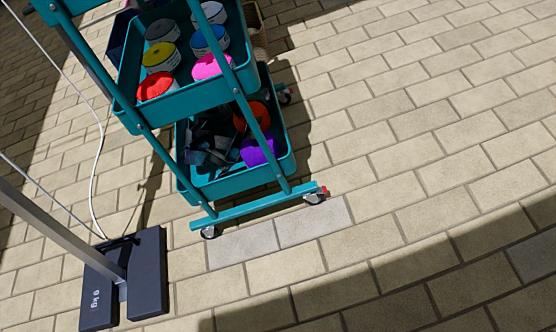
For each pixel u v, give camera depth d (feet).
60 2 1.836
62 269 3.657
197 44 2.812
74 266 3.630
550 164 3.156
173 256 3.473
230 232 3.530
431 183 3.352
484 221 2.997
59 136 5.188
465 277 2.747
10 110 6.124
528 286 2.581
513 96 3.744
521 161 3.272
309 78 4.679
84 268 3.438
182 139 3.651
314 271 3.083
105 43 6.717
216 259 3.357
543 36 4.202
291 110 4.370
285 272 3.135
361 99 4.224
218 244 3.455
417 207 3.236
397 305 2.744
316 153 3.887
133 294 3.148
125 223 3.858
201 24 2.075
